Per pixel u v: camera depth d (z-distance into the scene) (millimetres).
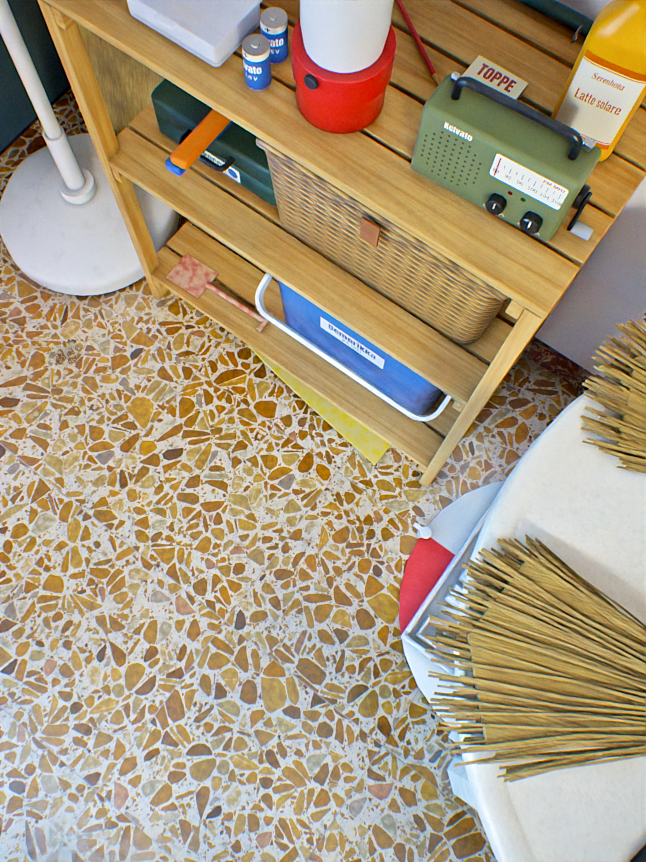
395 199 930
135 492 1709
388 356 1443
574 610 911
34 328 1832
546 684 888
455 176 900
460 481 1723
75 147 1884
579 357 1704
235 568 1658
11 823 1500
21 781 1524
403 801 1518
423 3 1026
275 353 1682
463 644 908
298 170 1101
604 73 826
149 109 1392
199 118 1275
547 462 993
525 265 903
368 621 1626
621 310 1482
